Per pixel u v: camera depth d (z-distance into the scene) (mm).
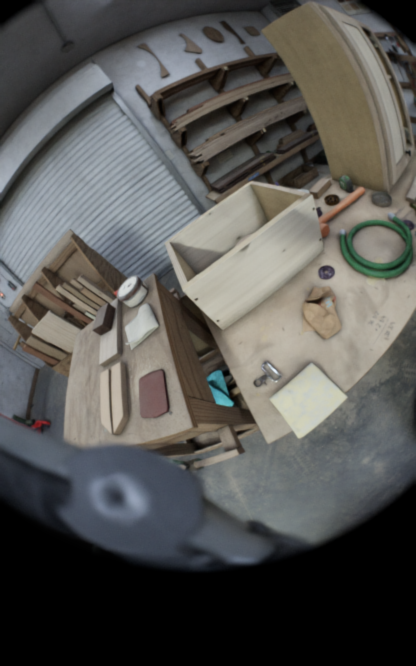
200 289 433
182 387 319
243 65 1289
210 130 1824
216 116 1752
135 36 948
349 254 436
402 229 342
